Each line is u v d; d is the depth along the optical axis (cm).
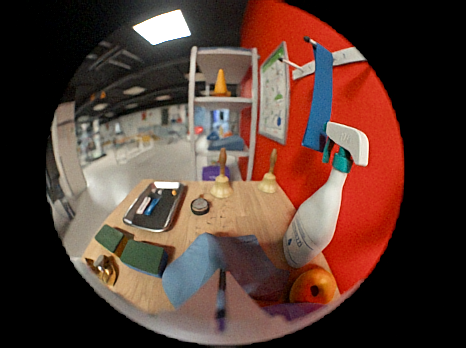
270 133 56.3
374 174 8.0
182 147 483.4
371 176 8.7
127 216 24.5
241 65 73.8
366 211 8.8
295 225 18.1
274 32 25.2
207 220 29.6
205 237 19.3
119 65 105.2
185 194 39.9
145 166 289.3
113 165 294.3
